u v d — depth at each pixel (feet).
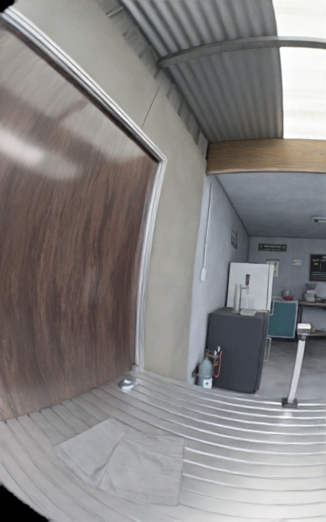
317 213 9.417
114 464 0.626
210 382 5.371
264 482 0.652
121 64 1.895
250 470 0.801
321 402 1.720
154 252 3.564
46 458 0.368
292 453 0.951
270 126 5.006
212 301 7.180
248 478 0.711
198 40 2.342
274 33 2.016
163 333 3.868
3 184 0.802
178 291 4.550
